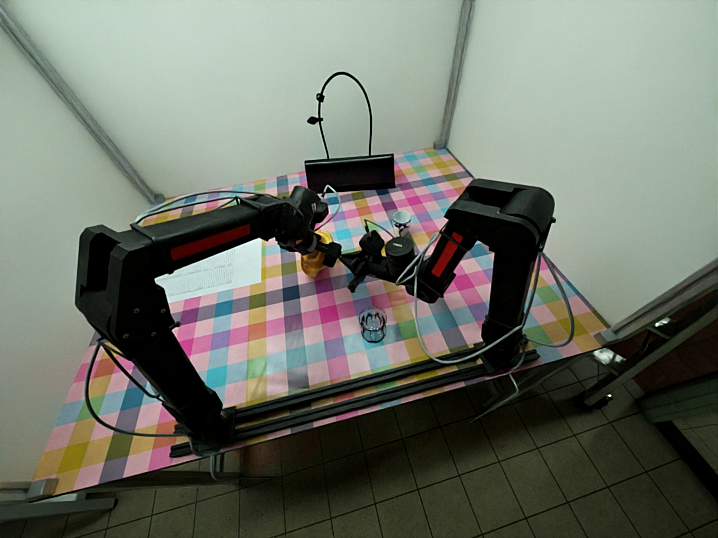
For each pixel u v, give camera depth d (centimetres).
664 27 43.1
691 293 45.2
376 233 59.1
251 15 76.8
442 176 108.2
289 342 67.7
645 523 104.4
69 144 78.5
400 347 64.8
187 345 69.2
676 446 117.2
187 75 83.8
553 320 66.1
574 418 128.9
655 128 47.4
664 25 43.0
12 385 53.2
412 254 54.9
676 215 47.2
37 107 71.0
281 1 76.0
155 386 37.7
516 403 134.9
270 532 111.3
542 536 104.6
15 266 58.3
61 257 69.0
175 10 72.6
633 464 116.1
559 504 110.1
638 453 118.4
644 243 53.2
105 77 79.6
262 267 84.3
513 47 73.6
